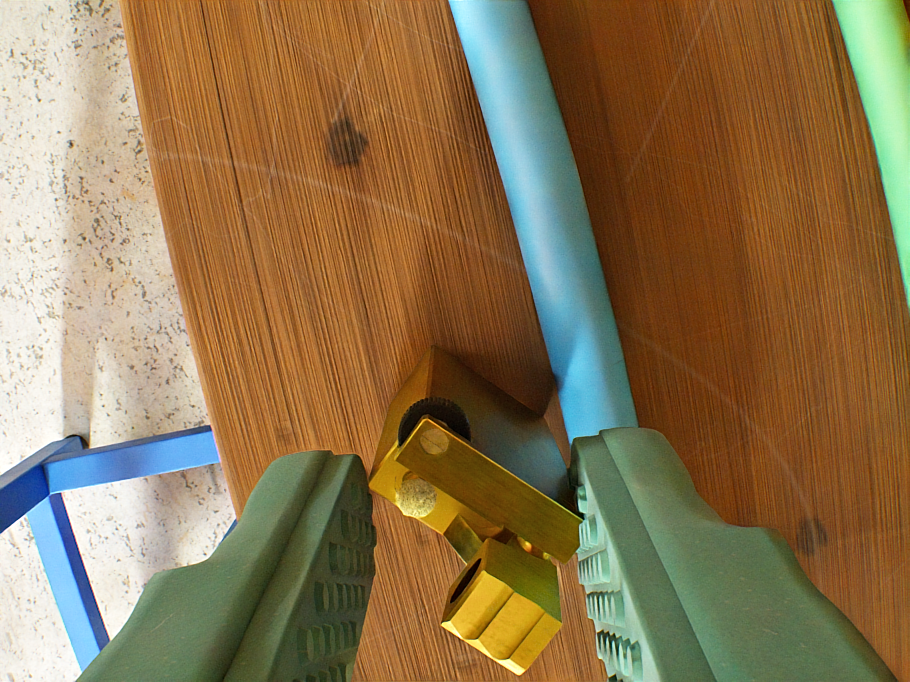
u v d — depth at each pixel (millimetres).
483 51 128
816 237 144
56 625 1105
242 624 65
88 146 1006
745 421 149
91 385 1054
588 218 135
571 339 135
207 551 1091
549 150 130
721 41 138
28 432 1061
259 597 70
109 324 1042
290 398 146
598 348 135
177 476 1075
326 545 82
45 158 1007
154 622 66
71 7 978
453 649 154
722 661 54
